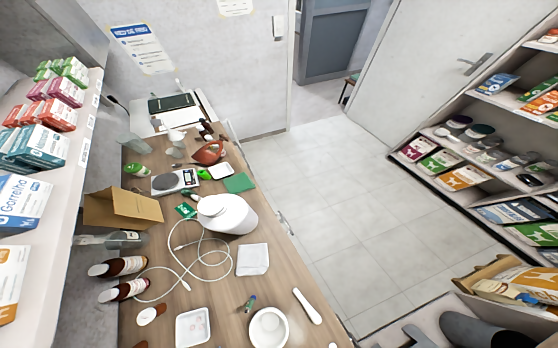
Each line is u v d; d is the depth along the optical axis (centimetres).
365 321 103.8
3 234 22.2
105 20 82.2
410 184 162.0
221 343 40.4
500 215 119.1
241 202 40.0
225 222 36.1
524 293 88.3
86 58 58.0
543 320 69.2
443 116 128.3
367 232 136.1
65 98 38.3
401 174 169.4
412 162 162.3
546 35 73.6
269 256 51.6
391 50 143.2
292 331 41.3
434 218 141.1
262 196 64.5
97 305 41.6
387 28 141.5
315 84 289.6
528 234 112.5
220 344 40.3
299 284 47.0
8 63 53.0
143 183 70.3
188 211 61.6
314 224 141.7
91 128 37.7
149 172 72.5
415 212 144.9
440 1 105.5
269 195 160.1
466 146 124.2
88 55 57.6
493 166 110.6
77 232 46.0
